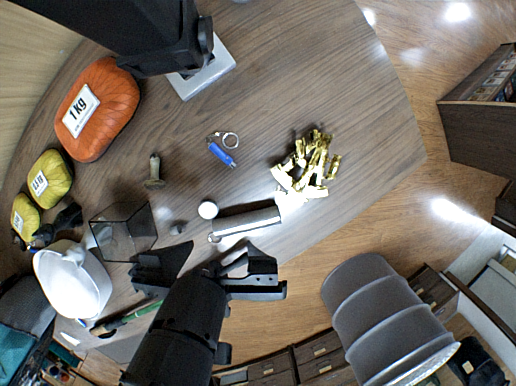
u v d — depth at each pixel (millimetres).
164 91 267
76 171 290
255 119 291
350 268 1252
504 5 637
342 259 1325
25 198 267
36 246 335
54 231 237
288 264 1296
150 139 288
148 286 179
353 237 1270
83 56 229
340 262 1332
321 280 1375
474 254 1587
